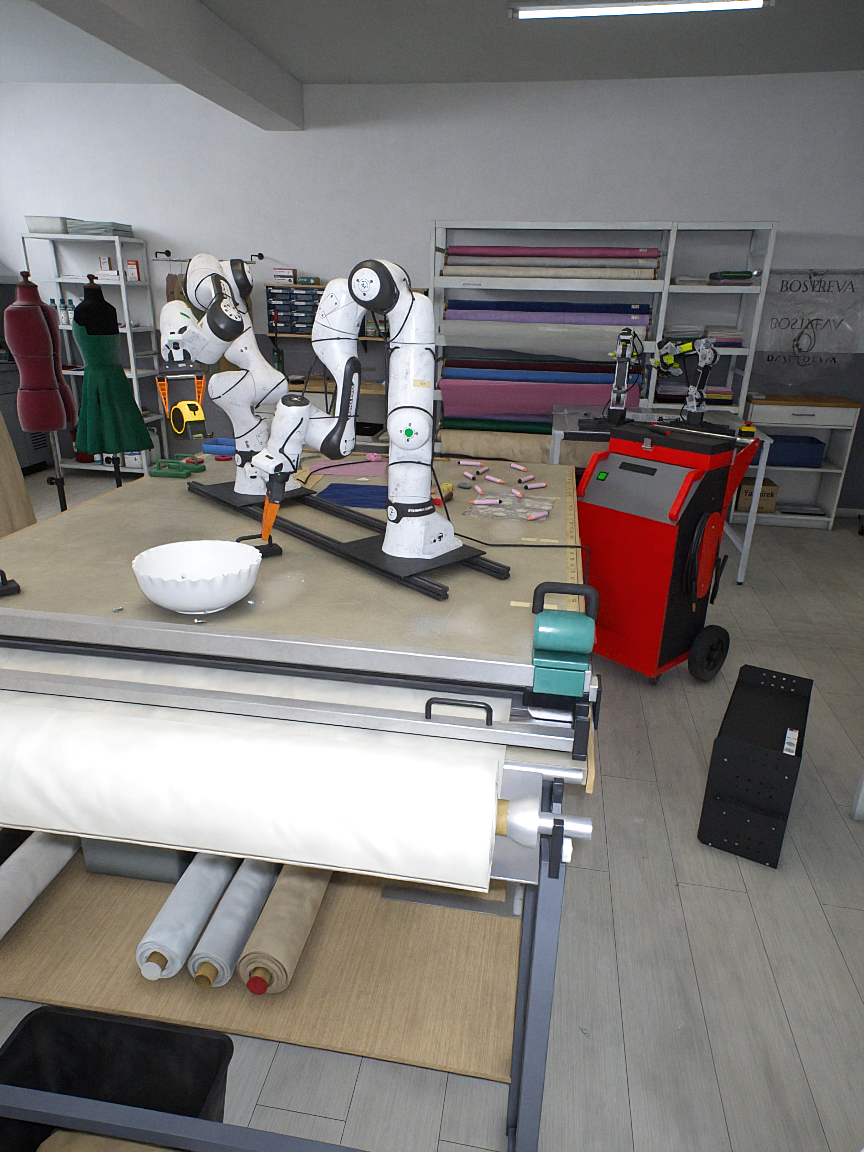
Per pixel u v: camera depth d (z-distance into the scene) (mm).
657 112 5115
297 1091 1600
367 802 867
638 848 2305
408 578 1829
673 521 2913
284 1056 1669
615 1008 1798
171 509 2420
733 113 5051
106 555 2002
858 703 3167
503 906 1864
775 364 5529
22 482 3790
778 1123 1574
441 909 1852
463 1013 1595
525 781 1130
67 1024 1465
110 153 5784
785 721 2403
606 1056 1688
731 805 2249
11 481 3697
